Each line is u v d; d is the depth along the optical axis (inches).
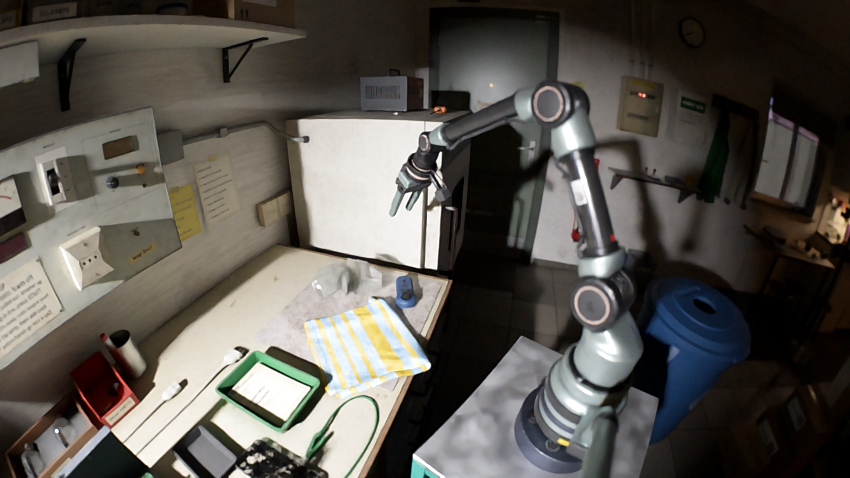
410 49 86.22
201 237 33.01
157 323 27.65
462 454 17.22
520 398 21.05
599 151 82.96
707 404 43.70
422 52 90.22
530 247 103.19
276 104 41.17
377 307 31.77
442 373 64.68
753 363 48.01
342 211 43.93
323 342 27.72
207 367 23.84
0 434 7.44
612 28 66.38
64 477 7.01
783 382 37.05
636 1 59.41
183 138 28.30
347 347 27.25
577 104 12.96
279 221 46.74
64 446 11.55
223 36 23.90
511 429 18.65
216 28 20.42
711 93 59.92
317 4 43.41
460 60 87.40
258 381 22.78
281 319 30.59
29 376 12.53
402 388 23.52
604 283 12.79
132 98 21.38
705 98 58.31
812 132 39.97
